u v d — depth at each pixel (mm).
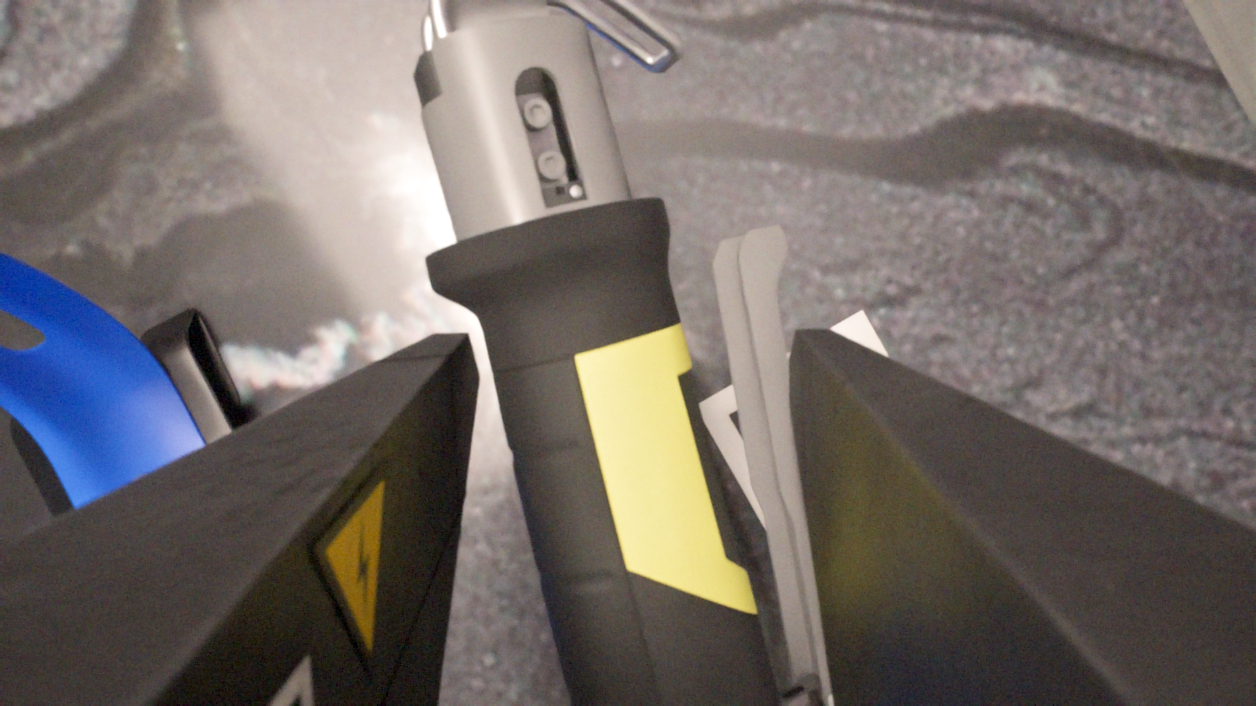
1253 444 231
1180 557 53
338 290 226
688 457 112
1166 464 230
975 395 229
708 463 116
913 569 70
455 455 109
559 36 108
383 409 85
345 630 67
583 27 112
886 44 229
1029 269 229
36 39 224
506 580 227
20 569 53
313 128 226
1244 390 231
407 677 85
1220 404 231
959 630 60
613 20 227
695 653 111
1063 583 50
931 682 66
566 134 112
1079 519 59
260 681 52
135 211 225
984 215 229
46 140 225
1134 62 230
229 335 226
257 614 52
